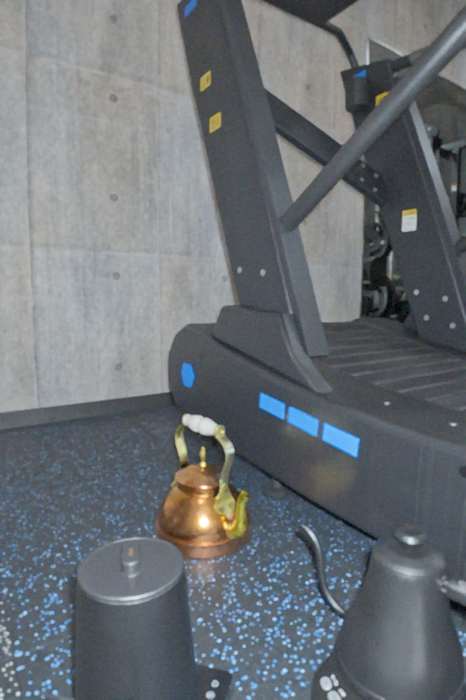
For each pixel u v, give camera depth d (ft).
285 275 2.874
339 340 3.972
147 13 5.065
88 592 1.190
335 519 2.850
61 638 1.794
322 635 1.836
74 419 5.144
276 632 1.855
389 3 7.384
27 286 4.709
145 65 5.136
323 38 6.630
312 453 2.474
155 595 1.198
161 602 1.210
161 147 5.379
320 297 7.201
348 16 6.873
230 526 2.439
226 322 3.240
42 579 2.187
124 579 1.250
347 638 1.514
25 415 4.840
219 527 2.426
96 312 5.170
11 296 4.630
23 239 4.630
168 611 1.229
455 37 1.827
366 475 2.150
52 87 4.596
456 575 1.767
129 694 1.178
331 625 1.895
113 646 1.170
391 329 4.639
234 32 3.158
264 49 6.049
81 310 5.068
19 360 4.748
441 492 1.809
